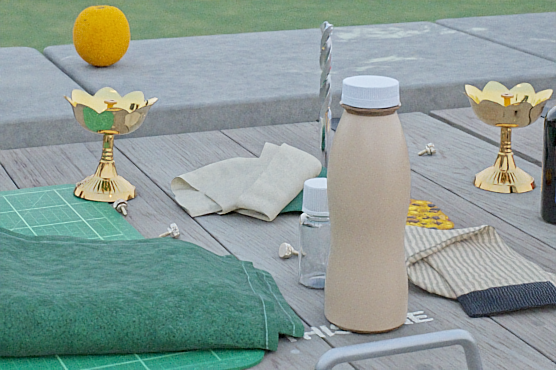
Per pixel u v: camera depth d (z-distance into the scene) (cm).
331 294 93.7
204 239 112.9
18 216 118.3
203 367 86.9
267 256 108.7
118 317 88.7
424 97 160.7
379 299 92.2
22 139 144.1
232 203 118.8
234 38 191.2
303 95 155.2
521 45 185.5
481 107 125.5
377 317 92.4
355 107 91.4
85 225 115.8
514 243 111.8
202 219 118.3
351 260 92.3
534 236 113.7
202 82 161.7
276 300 97.0
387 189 90.9
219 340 88.8
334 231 93.3
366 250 91.9
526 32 195.7
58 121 145.2
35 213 119.2
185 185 125.2
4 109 147.8
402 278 93.3
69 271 95.6
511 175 127.1
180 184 125.3
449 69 169.2
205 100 152.0
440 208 121.3
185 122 150.3
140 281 93.2
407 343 81.1
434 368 87.3
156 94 155.2
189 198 122.0
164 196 125.1
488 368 87.3
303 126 151.7
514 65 171.6
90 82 161.8
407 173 92.1
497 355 89.3
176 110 149.7
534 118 125.3
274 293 98.8
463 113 157.8
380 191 90.8
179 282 92.8
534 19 207.2
